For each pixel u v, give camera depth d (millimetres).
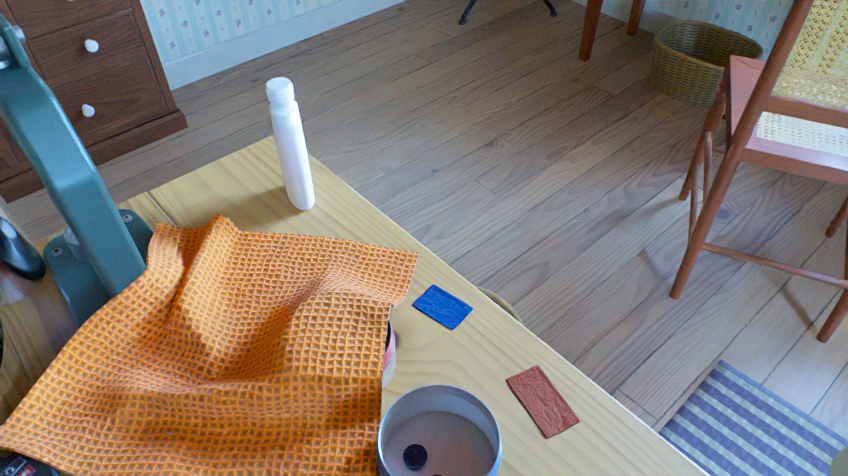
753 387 1333
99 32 1720
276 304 536
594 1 2183
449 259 1620
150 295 511
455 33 2526
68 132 423
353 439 449
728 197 1789
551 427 456
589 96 2179
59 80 1716
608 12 2629
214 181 664
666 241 1662
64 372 482
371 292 535
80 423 454
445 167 1898
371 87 2230
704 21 2344
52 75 1697
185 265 548
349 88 2227
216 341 503
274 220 619
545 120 2074
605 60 2360
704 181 1460
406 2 2740
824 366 1377
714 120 1572
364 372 442
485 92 2201
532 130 2034
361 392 444
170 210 631
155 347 507
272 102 552
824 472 1197
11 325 527
